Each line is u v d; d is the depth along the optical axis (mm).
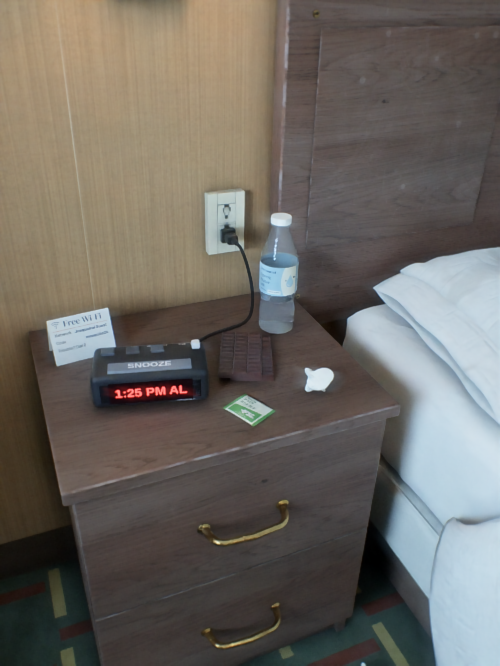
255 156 1084
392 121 1100
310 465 921
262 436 847
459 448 945
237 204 1095
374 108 1073
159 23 918
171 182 1047
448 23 1053
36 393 1145
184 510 862
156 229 1078
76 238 1030
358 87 1041
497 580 792
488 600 807
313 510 979
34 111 910
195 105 999
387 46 1025
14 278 1022
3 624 1240
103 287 1093
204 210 1097
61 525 1329
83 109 935
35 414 1167
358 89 1043
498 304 1026
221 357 980
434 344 1087
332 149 1080
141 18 905
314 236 1156
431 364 1066
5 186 945
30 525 1295
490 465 888
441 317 1089
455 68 1097
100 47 903
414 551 1125
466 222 1291
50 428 852
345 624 1257
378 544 1365
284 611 1091
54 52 883
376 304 1310
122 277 1098
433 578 946
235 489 882
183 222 1092
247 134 1058
